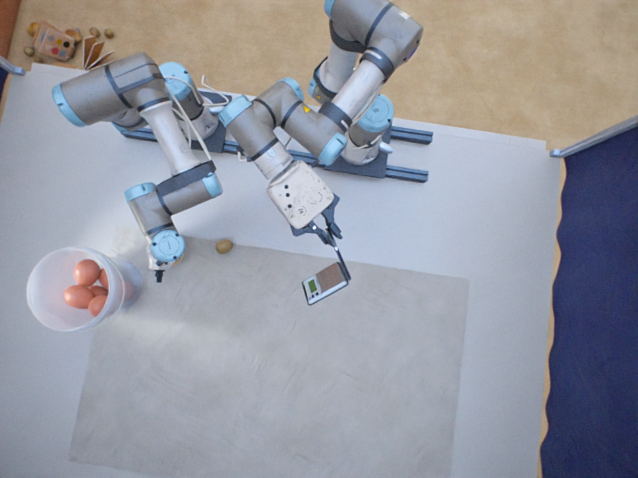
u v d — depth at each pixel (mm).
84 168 979
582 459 806
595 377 795
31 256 953
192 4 1955
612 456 735
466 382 936
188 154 621
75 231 961
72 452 904
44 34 1750
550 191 991
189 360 931
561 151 982
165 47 1927
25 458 901
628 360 733
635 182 770
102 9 1944
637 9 1989
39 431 908
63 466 901
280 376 930
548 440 909
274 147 564
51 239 958
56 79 1004
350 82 569
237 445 911
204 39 1935
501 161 998
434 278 961
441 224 977
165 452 907
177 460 905
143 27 1937
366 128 763
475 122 1909
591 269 858
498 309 956
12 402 915
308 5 1964
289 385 928
